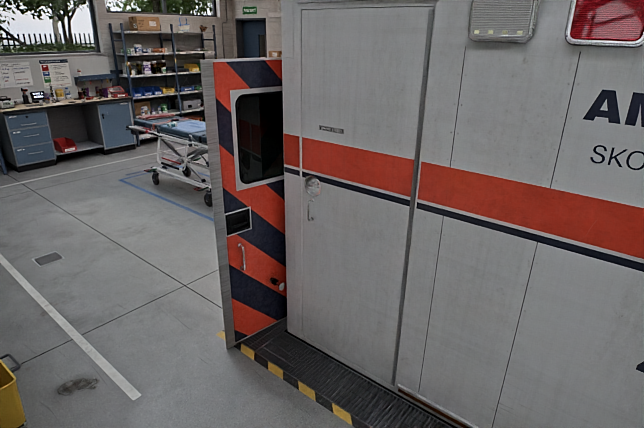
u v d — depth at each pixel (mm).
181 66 7858
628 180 1330
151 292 3133
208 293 3136
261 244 2515
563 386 1667
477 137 1603
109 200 4841
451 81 1603
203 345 2608
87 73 6584
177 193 5086
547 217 1523
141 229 4138
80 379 2322
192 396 2235
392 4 1661
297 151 2224
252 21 8319
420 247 1912
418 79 1685
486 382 1895
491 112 1543
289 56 2072
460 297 1854
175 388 2283
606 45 1252
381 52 1753
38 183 5355
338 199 2141
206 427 2057
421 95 1696
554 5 1320
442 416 2099
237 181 2267
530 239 1586
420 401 2163
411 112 1746
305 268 2457
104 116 6427
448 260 1839
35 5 8983
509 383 1821
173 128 4732
